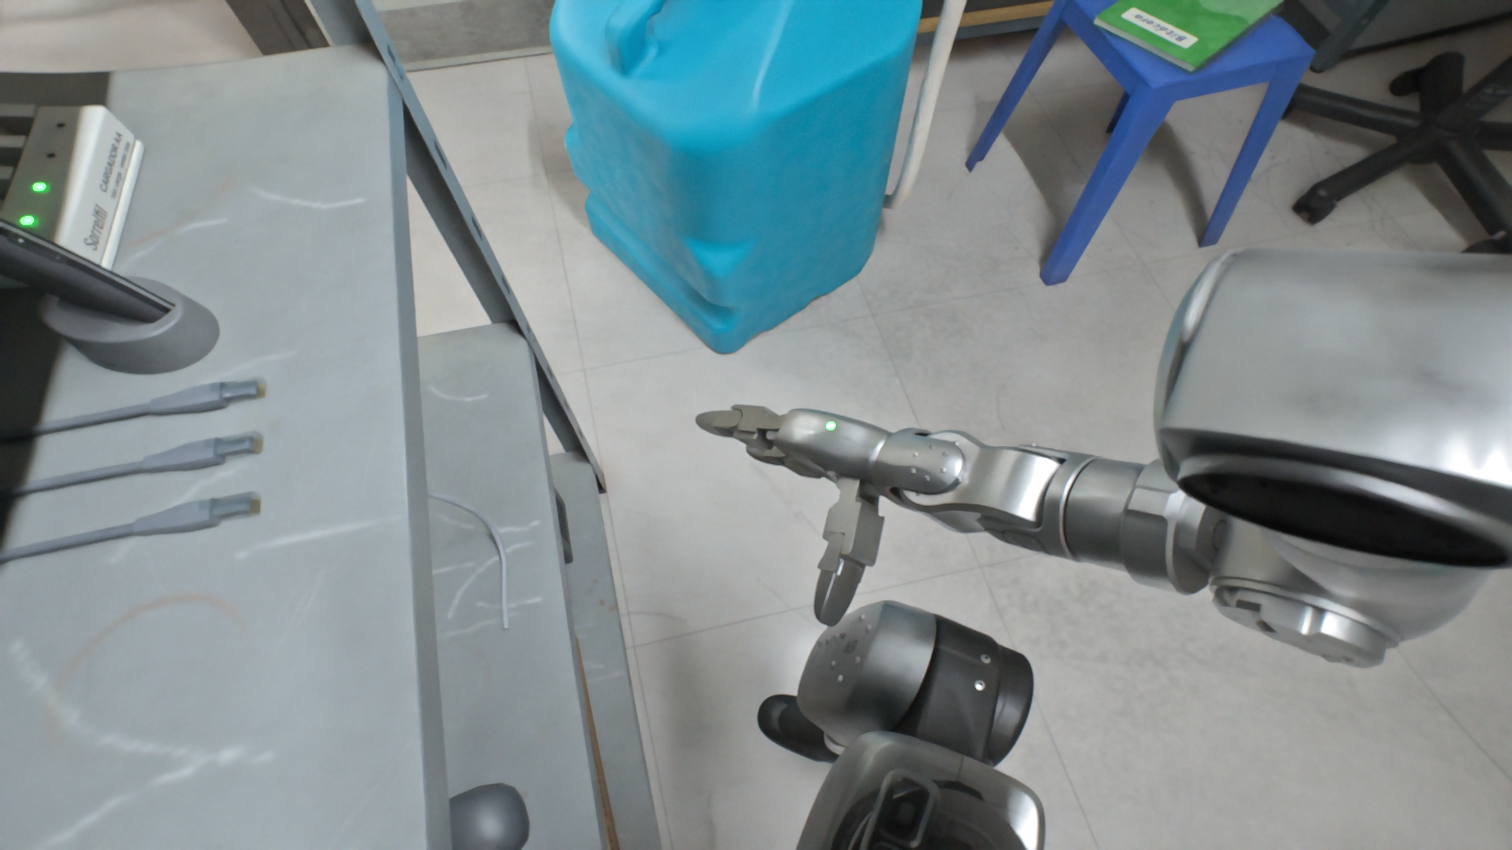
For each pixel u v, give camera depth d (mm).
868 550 508
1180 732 1143
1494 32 1905
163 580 376
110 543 385
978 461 459
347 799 330
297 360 438
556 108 1799
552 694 704
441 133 1759
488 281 840
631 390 1428
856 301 1529
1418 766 1129
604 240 1569
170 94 547
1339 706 1162
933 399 1419
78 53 1881
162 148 521
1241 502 197
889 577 1257
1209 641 1207
